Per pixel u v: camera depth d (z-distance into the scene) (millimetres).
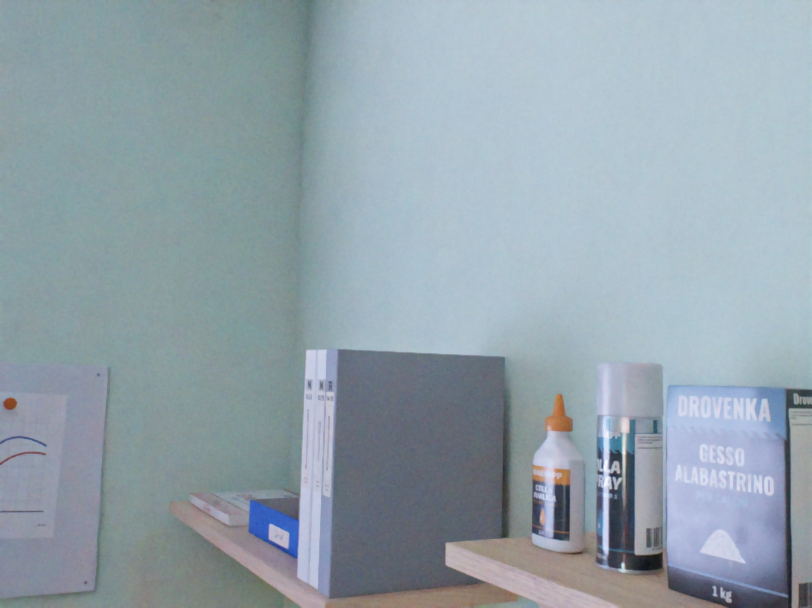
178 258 1923
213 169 1974
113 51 1886
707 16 929
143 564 1843
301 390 1976
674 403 745
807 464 654
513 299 1226
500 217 1271
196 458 1911
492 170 1300
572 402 1091
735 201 878
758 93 861
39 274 1784
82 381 1798
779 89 838
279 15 2078
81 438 1790
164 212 1915
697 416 721
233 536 1444
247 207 2007
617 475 806
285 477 2006
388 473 1103
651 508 800
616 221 1039
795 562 641
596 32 1098
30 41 1807
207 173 1967
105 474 1819
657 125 987
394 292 1574
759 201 850
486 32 1343
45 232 1795
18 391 1740
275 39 2069
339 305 1806
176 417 1897
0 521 1708
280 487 1999
